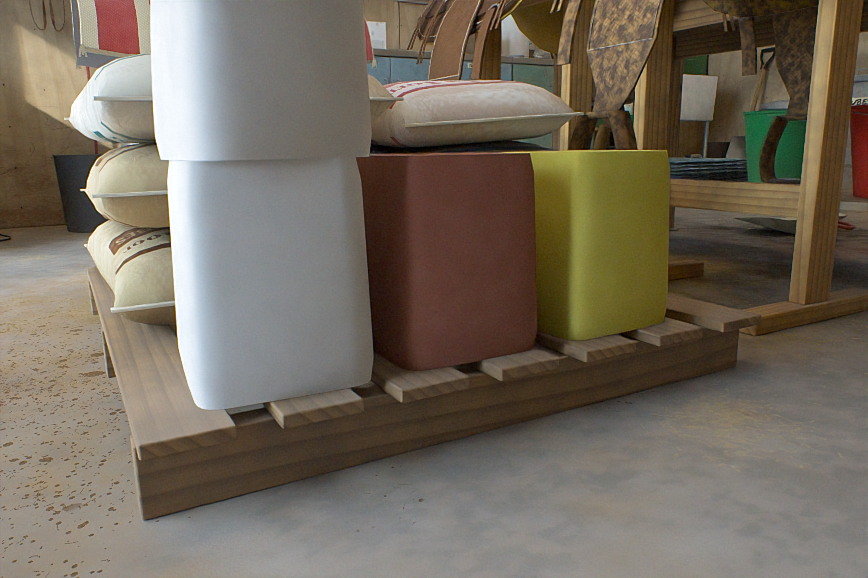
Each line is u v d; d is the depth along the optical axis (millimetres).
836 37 1309
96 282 1452
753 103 5102
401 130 1187
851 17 1322
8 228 3416
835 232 1427
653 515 701
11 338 1401
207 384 724
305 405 742
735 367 1155
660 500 730
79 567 627
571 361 964
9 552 653
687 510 709
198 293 706
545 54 4174
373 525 690
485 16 1880
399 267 832
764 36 2467
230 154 680
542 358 893
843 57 1332
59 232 3216
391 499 740
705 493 743
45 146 3430
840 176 1399
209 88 661
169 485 709
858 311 1508
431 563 626
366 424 815
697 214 3597
